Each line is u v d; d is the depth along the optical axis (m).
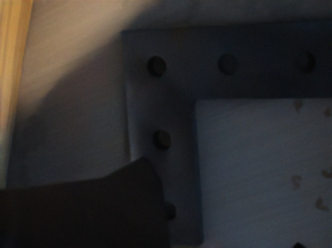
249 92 0.168
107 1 0.183
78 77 0.192
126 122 0.188
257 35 0.165
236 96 0.170
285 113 0.170
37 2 0.192
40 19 0.193
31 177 0.205
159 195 0.097
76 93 0.193
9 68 0.179
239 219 0.181
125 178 0.095
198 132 0.180
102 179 0.085
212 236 0.185
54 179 0.202
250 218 0.179
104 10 0.184
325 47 0.159
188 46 0.172
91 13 0.186
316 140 0.168
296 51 0.162
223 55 0.172
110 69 0.187
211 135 0.179
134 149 0.184
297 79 0.163
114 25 0.184
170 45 0.174
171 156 0.180
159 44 0.175
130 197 0.084
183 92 0.175
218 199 0.182
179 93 0.176
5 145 0.189
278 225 0.177
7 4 0.172
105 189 0.081
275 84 0.165
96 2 0.185
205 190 0.183
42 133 0.200
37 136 0.201
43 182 0.203
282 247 0.177
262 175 0.176
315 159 0.169
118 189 0.085
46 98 0.197
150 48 0.177
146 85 0.179
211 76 0.171
